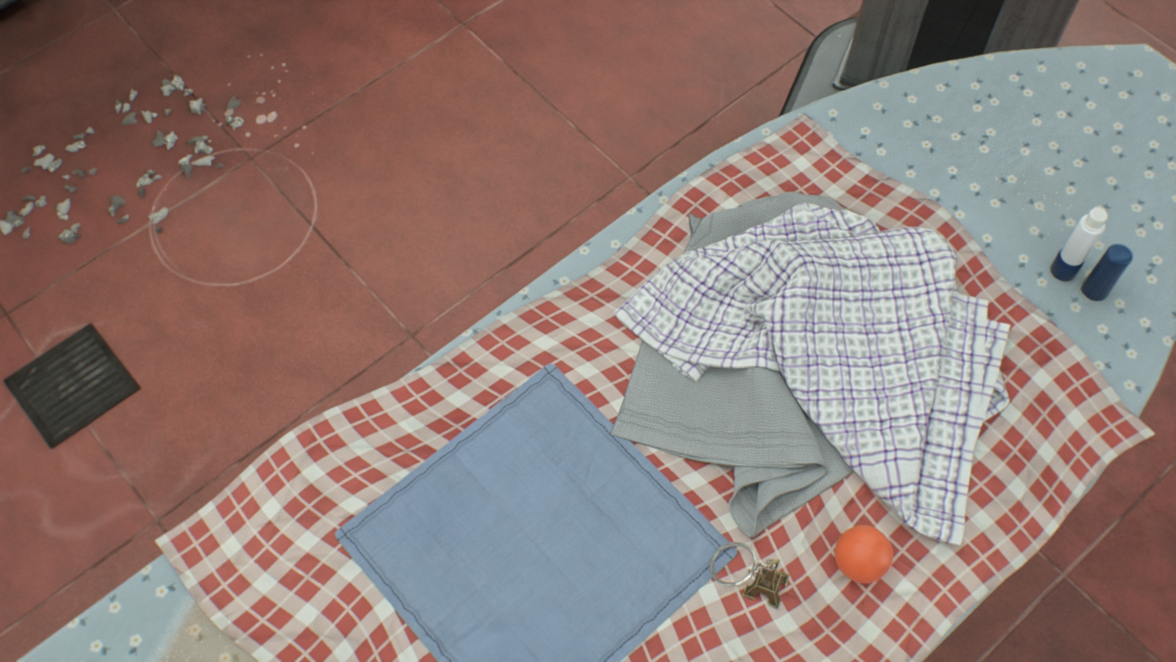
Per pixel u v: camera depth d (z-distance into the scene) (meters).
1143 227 0.903
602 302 0.873
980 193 0.919
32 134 2.025
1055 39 1.527
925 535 0.787
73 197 1.962
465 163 1.990
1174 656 1.592
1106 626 1.612
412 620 0.761
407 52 2.107
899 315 0.832
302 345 1.827
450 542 0.786
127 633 0.760
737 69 2.084
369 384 1.794
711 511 0.796
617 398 0.836
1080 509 1.692
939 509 0.789
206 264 1.898
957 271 0.883
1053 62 0.982
